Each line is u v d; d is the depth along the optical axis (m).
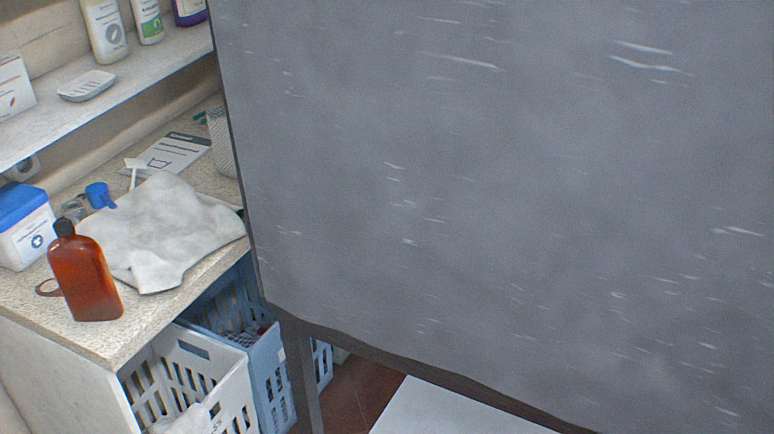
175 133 1.765
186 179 1.601
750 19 0.597
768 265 0.727
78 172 1.613
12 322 1.304
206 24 1.636
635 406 0.941
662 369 0.882
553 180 0.794
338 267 1.084
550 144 0.768
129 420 1.308
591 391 0.962
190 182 1.590
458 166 0.857
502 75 0.752
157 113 1.785
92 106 1.317
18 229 1.320
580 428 1.041
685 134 0.687
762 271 0.735
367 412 2.151
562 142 0.759
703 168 0.699
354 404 2.177
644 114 0.693
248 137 1.010
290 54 0.877
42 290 1.310
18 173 1.422
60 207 1.529
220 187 1.569
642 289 0.822
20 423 1.672
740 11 0.597
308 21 0.835
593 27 0.668
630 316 0.854
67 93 1.352
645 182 0.737
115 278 1.331
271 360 1.865
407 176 0.905
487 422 1.826
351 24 0.803
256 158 1.027
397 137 0.873
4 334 1.370
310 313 1.187
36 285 1.319
